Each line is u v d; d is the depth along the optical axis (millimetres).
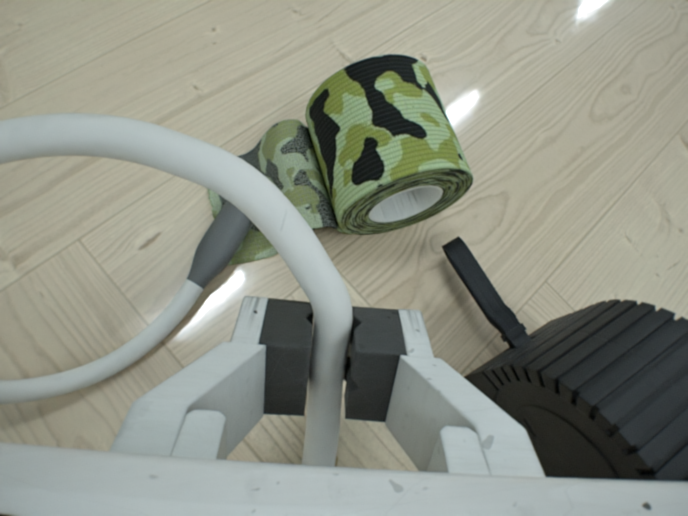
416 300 205
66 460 51
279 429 178
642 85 277
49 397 158
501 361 171
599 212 239
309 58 238
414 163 162
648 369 135
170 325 176
